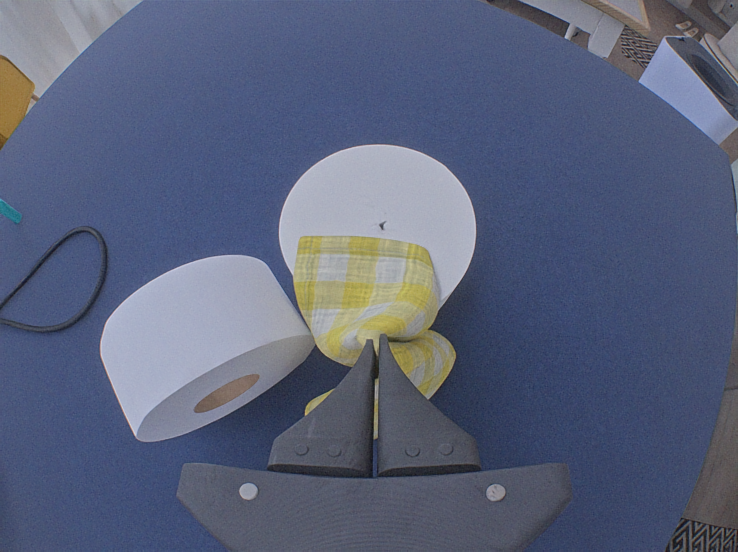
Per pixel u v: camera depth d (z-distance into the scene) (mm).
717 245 340
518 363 305
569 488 83
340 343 192
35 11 665
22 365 303
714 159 392
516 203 358
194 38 478
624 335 308
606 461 267
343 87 416
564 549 239
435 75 422
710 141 406
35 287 338
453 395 298
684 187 370
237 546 73
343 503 87
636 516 240
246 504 85
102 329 320
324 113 401
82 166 397
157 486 268
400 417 123
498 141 385
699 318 308
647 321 312
